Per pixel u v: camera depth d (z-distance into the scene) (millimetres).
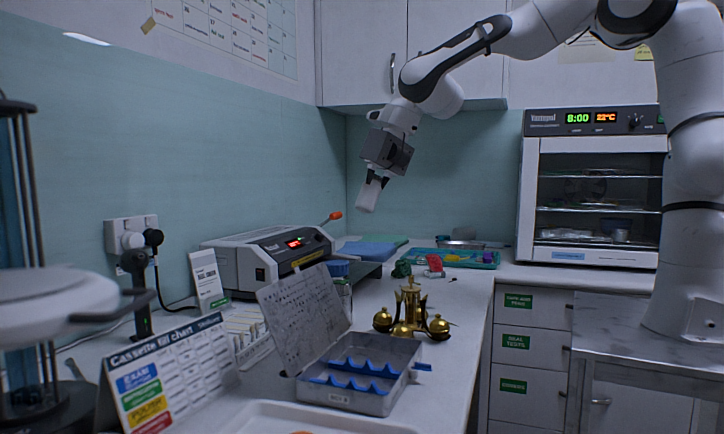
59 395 544
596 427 1386
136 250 799
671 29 761
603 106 1355
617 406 1356
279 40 1497
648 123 1323
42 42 756
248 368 719
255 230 1322
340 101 1753
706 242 780
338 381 685
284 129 1552
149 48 980
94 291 363
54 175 788
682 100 767
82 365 740
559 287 1340
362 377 696
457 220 2008
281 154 1541
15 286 341
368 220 2142
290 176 1611
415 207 2059
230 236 1206
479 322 948
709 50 739
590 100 1770
